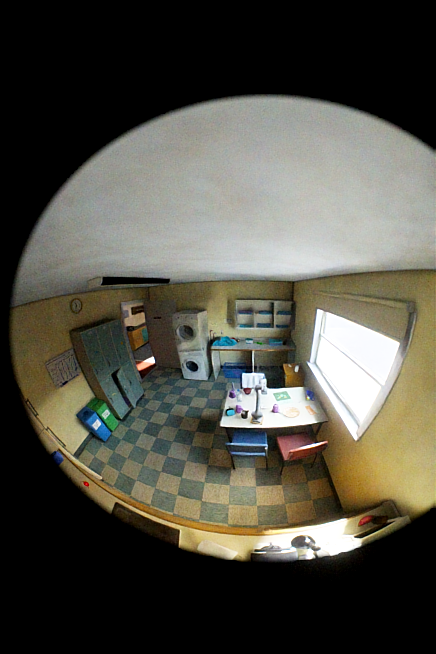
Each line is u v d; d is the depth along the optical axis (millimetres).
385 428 661
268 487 1011
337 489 799
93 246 227
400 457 418
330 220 294
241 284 3384
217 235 438
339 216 263
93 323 1525
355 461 801
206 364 3372
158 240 385
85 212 76
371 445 718
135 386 2145
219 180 148
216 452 1512
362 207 196
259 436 1491
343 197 180
